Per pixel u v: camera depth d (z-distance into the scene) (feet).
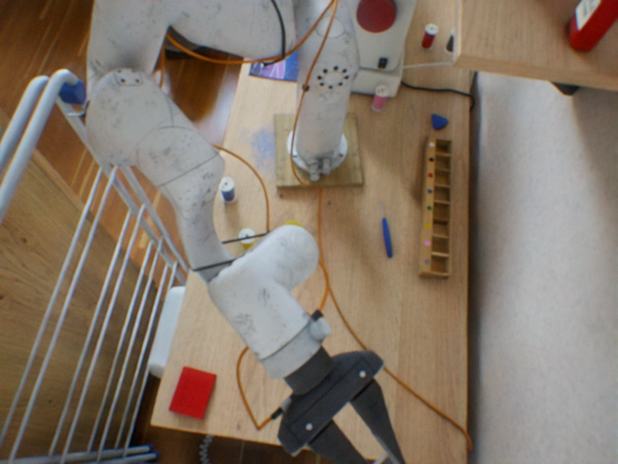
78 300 3.174
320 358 1.681
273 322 1.616
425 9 3.820
